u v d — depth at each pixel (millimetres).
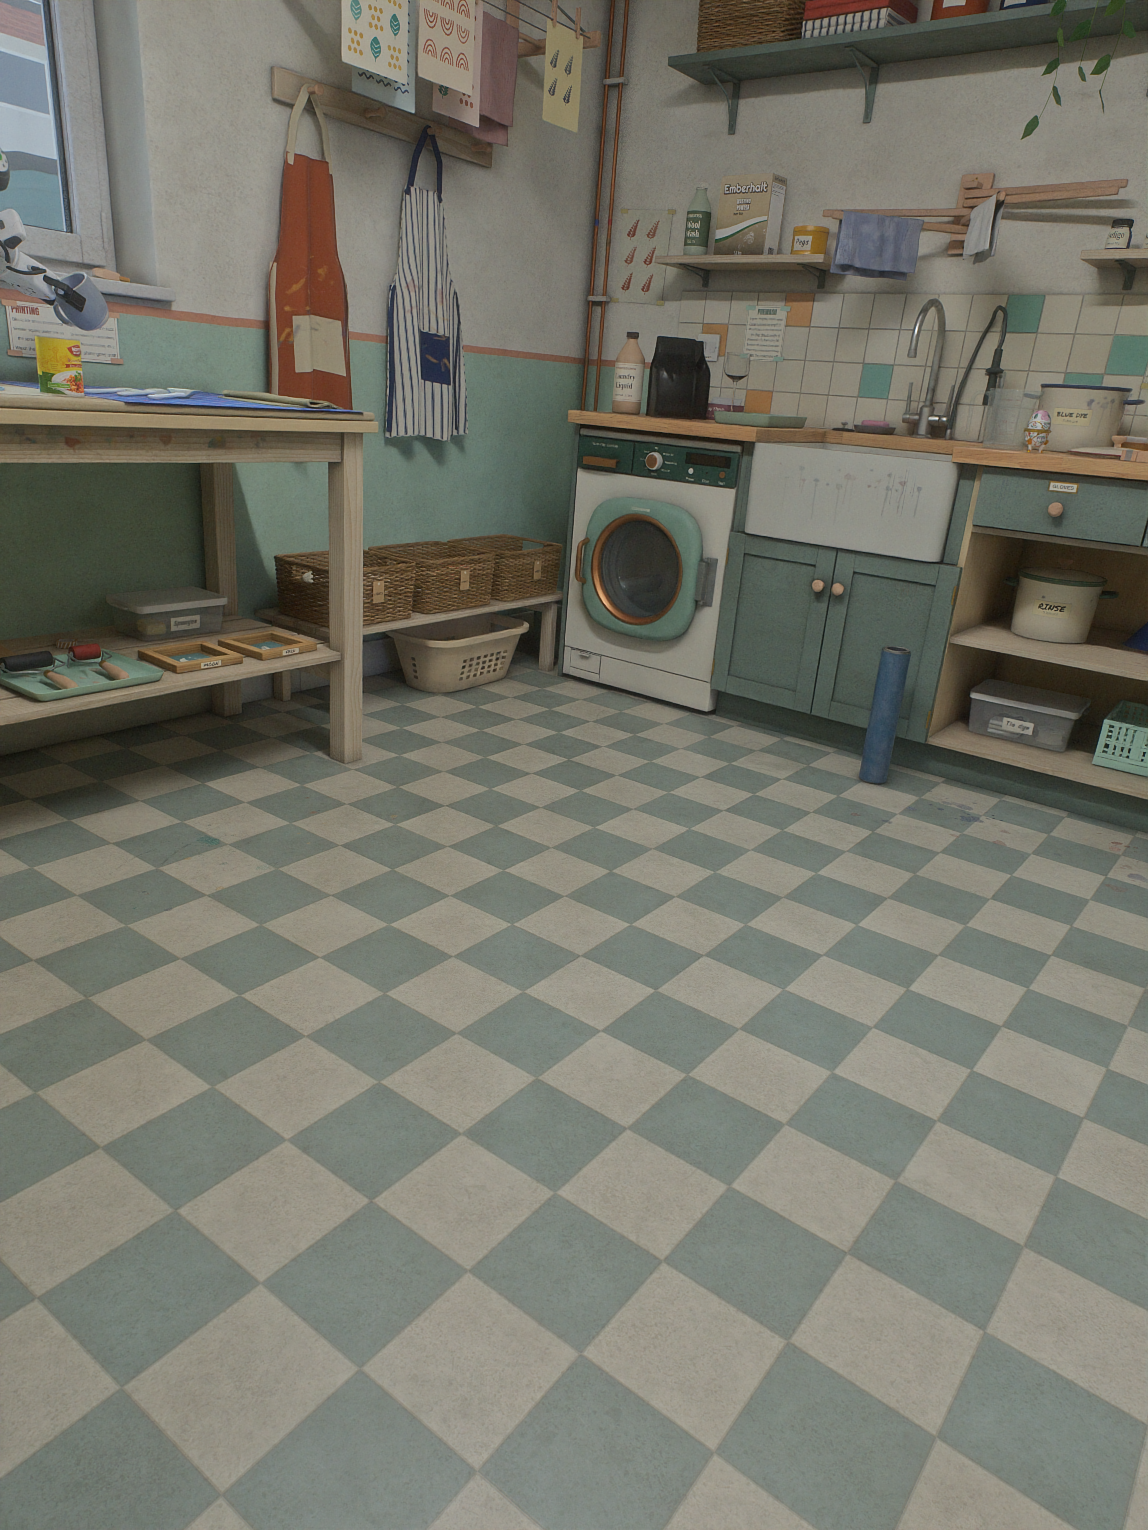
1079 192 2832
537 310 3737
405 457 3420
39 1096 1453
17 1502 956
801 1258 1281
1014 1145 1510
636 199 3741
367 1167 1367
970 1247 1321
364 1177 1350
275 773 2637
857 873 2337
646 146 3674
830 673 3063
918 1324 1205
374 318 3177
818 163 3338
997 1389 1136
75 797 2407
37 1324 1123
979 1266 1293
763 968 1917
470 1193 1338
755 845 2440
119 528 2709
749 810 2644
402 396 3273
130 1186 1310
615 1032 1691
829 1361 1150
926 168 3155
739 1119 1513
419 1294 1189
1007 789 2892
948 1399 1120
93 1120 1415
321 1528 951
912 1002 1848
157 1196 1298
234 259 2770
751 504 3074
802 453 2942
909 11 3022
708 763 2957
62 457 1964
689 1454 1039
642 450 3282
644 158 3688
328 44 2830
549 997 1772
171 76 2528
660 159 3653
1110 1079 1681
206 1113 1443
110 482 2659
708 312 3661
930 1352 1172
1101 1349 1197
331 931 1924
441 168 3183
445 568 3208
